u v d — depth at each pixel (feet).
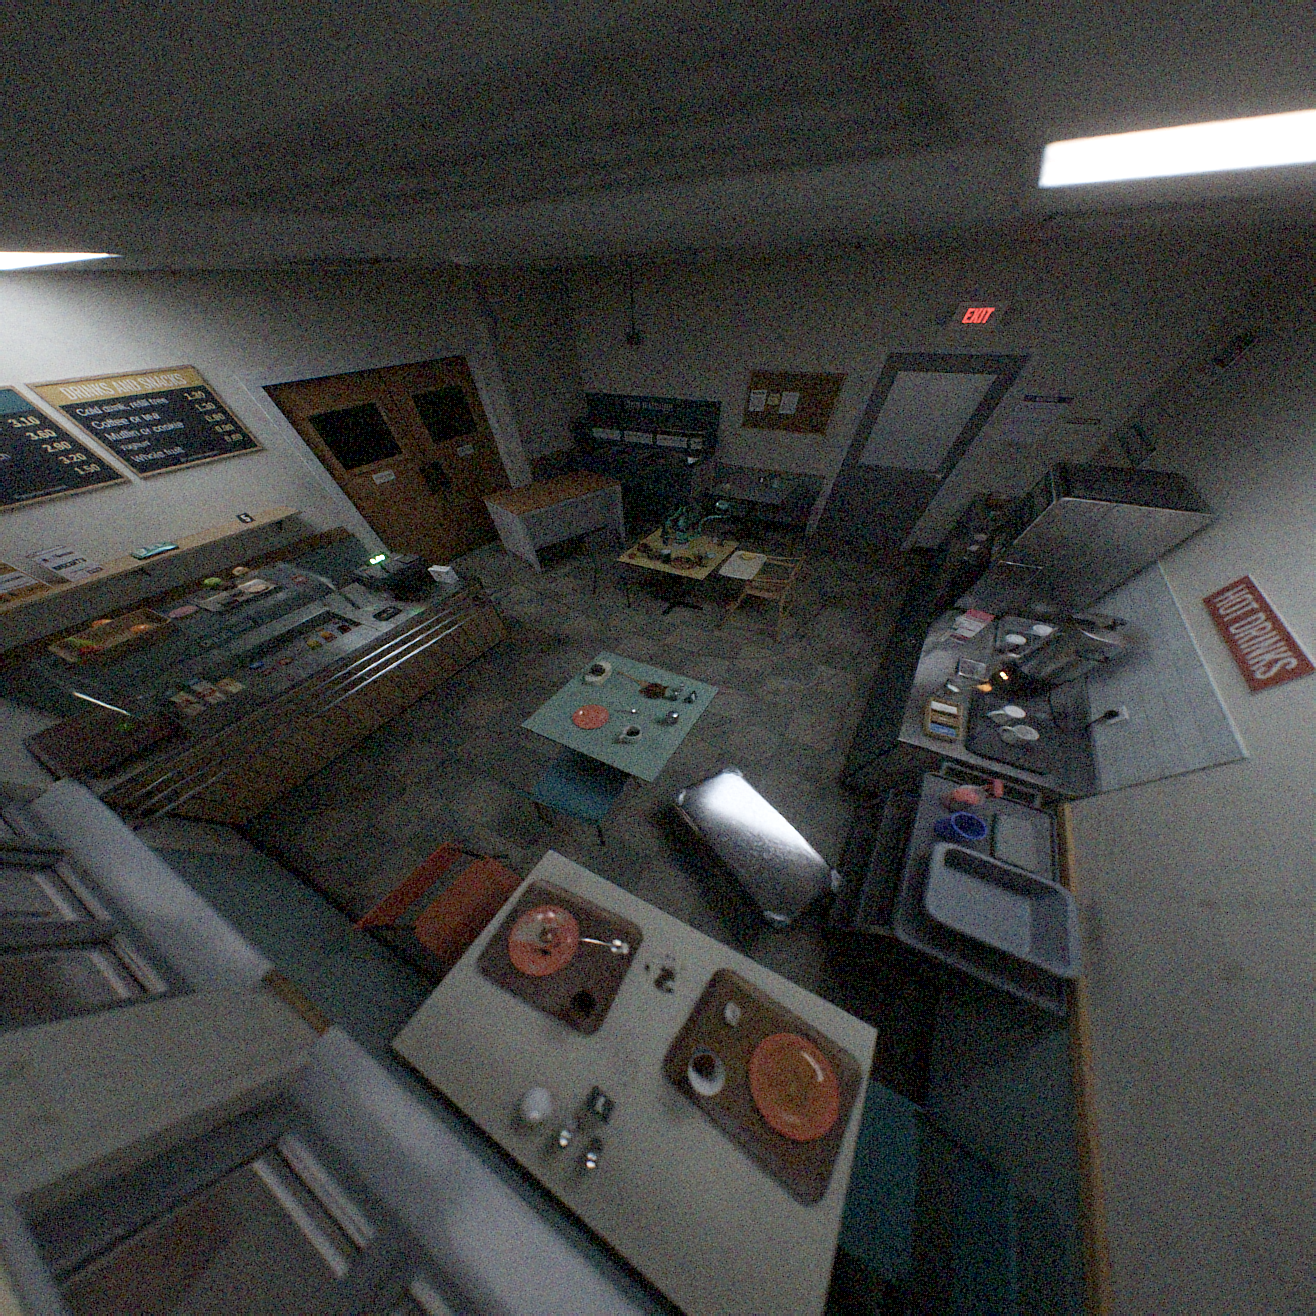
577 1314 2.555
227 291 7.560
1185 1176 2.670
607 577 13.938
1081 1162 3.135
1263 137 1.793
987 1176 3.240
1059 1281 2.928
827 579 13.457
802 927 6.283
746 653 10.911
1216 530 5.331
